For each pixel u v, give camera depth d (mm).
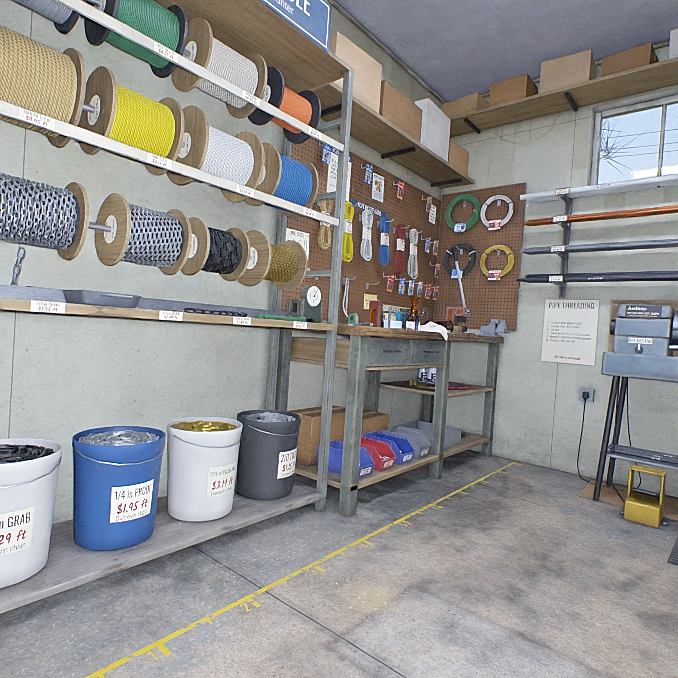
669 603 1615
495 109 3314
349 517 2177
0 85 1266
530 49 3069
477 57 3195
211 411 2258
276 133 2466
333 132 2810
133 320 1934
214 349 2250
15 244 1600
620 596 1640
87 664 1158
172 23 1635
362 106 2532
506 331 3302
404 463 2625
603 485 2934
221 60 1799
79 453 1536
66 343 1743
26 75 1293
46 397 1703
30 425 1669
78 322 1771
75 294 1423
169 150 1681
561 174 3277
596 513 2442
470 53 3155
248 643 1273
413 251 3414
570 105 3190
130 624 1319
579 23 2791
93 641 1241
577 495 2715
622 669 1267
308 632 1335
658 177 2758
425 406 3811
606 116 3179
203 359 2206
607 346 3062
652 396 2896
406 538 1993
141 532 1616
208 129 1712
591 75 3006
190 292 2131
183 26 1647
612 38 2907
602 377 3076
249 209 2360
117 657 1188
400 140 2943
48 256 1680
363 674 1186
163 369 2051
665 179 2737
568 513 2415
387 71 3193
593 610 1542
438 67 3344
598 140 3205
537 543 2029
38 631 1265
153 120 1591
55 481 1439
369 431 2868
